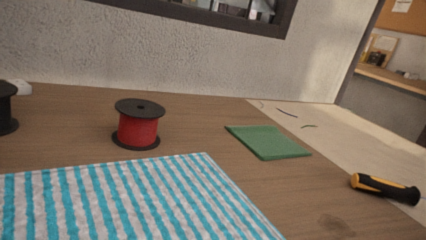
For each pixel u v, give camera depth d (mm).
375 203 529
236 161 556
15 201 349
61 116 573
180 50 848
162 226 358
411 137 2767
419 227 492
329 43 1066
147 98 768
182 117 700
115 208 369
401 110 2845
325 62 1099
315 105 1077
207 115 748
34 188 374
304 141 726
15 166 412
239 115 802
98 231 332
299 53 1030
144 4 756
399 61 2875
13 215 330
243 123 751
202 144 591
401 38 2868
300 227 421
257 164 564
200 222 378
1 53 683
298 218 439
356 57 1152
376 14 1095
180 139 590
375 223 473
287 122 832
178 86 895
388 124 2946
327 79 1142
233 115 791
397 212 518
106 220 349
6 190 362
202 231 365
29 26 681
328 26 1030
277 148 641
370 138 858
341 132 852
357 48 1133
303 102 1084
